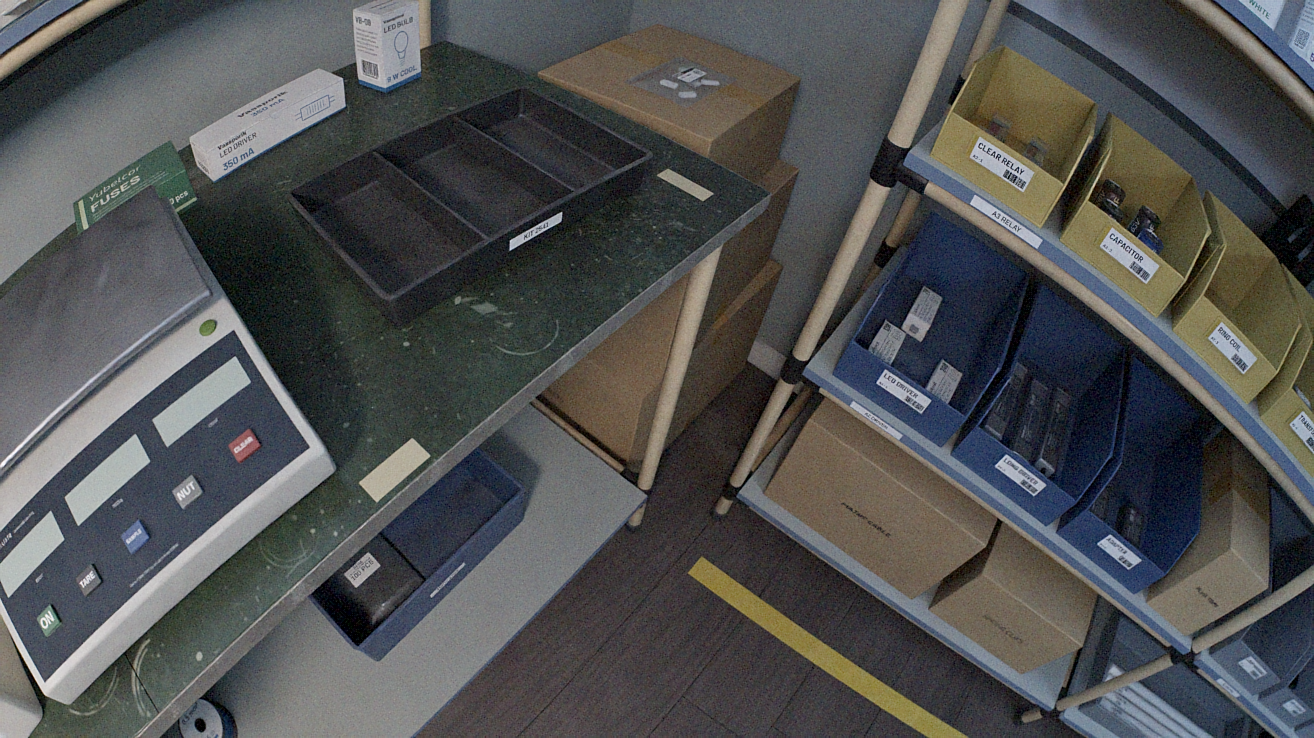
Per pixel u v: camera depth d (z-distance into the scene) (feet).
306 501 1.197
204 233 1.644
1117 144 2.038
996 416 2.871
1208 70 1.872
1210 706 3.099
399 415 1.372
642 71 2.925
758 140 3.139
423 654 2.937
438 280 1.520
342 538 1.165
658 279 1.777
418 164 1.954
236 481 1.027
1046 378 3.236
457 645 3.008
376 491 1.246
